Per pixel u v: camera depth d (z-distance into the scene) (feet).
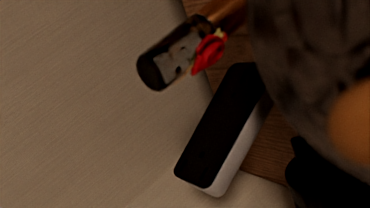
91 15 0.851
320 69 0.272
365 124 0.201
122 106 0.977
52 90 0.859
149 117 1.037
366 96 0.203
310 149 0.561
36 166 0.899
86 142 0.953
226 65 0.721
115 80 0.941
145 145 1.061
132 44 0.934
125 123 1.000
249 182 0.913
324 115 0.311
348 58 0.249
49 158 0.911
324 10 0.242
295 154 0.594
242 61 0.676
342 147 0.220
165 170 1.135
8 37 0.770
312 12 0.253
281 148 0.752
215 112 0.651
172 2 0.957
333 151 0.381
